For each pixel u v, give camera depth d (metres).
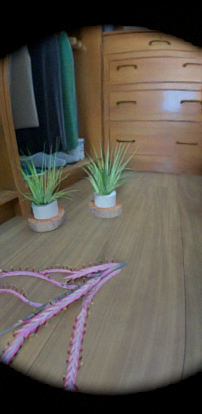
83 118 1.061
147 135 1.024
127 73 0.901
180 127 0.935
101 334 0.223
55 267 0.343
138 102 0.956
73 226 0.498
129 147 1.094
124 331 0.227
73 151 1.010
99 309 0.260
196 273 0.324
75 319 0.239
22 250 0.395
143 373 0.174
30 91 0.638
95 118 1.037
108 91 0.974
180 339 0.211
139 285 0.303
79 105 1.031
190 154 0.987
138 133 1.037
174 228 0.482
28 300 0.272
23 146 0.899
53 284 0.306
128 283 0.308
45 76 0.661
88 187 0.844
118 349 0.204
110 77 0.940
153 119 0.965
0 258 0.366
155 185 0.865
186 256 0.372
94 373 0.175
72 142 0.890
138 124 1.006
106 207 0.553
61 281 0.313
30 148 0.886
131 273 0.331
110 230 0.476
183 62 0.781
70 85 0.777
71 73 0.756
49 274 0.328
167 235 0.450
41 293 0.286
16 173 0.493
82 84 0.966
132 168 1.200
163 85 0.865
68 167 0.836
